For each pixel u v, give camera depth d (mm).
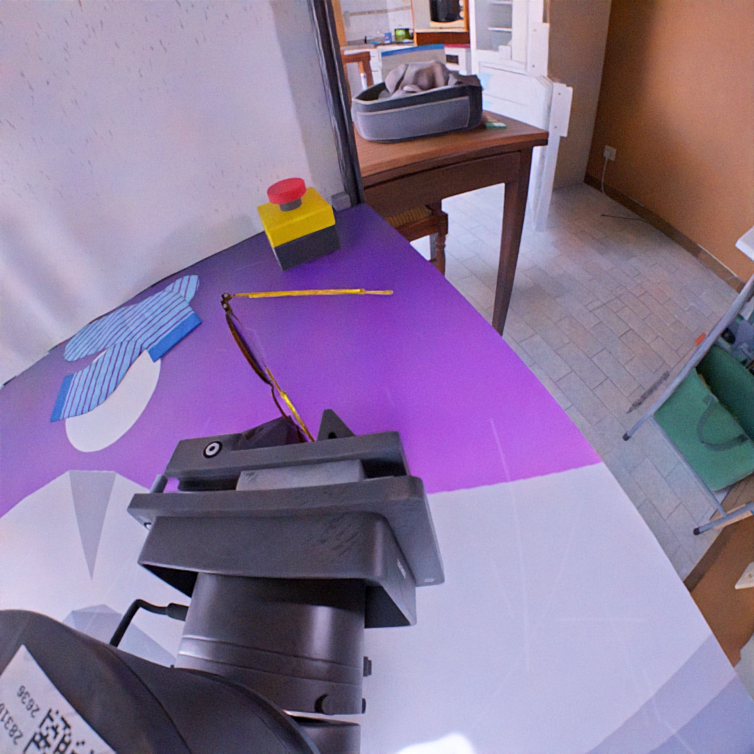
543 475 204
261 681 58
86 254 307
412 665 150
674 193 1364
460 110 554
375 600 120
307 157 363
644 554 161
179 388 281
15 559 189
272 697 56
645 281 1338
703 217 1263
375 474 105
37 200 230
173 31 190
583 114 1451
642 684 114
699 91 888
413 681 144
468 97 541
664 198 1445
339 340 288
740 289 1214
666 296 1272
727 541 619
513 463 212
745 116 765
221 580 80
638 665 122
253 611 72
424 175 619
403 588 94
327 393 260
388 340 282
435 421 236
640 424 863
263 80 272
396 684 144
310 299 322
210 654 62
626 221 1640
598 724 107
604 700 115
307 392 262
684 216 1378
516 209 797
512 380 247
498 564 177
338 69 275
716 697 93
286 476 101
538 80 1064
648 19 851
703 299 1239
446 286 311
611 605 148
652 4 781
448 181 653
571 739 106
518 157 672
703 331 1134
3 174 189
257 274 359
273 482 100
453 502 203
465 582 174
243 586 78
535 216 1382
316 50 262
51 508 220
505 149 622
